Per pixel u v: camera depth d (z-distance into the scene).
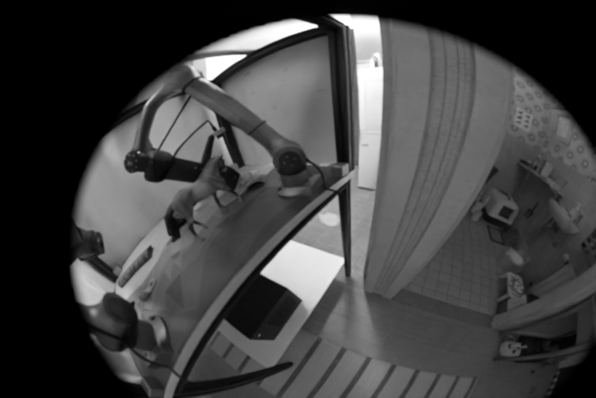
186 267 0.213
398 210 0.388
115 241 0.168
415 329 0.829
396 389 0.563
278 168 0.261
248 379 0.304
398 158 0.271
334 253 1.257
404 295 0.991
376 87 0.764
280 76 0.199
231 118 0.156
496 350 0.596
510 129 0.697
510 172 1.139
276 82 0.223
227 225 0.286
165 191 0.341
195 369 0.530
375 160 1.520
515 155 0.919
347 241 0.723
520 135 0.662
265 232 0.264
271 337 0.591
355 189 1.931
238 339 0.608
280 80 0.215
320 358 0.731
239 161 0.561
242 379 0.284
